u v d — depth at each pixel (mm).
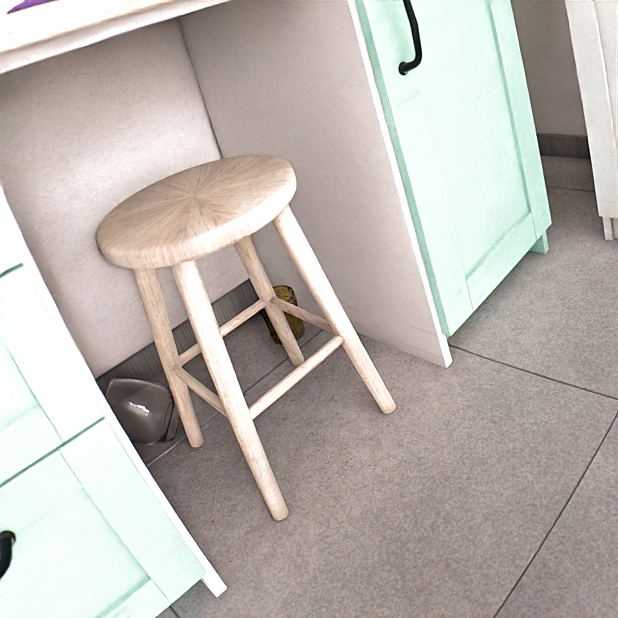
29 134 922
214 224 657
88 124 1003
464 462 726
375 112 826
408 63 821
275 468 781
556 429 741
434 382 899
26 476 431
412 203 855
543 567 545
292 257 780
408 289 918
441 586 551
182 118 1148
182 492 756
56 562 441
